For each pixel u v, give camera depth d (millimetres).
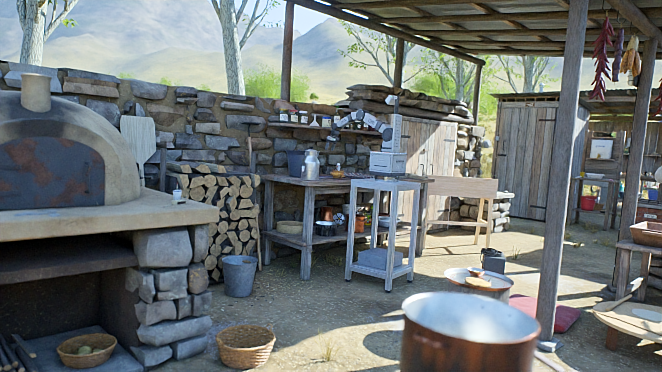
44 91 2099
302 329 2818
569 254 5464
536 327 1129
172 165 3320
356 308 3235
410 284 3879
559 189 2699
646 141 10435
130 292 2295
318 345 2611
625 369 2548
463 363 1029
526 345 1048
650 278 4201
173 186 3278
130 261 2180
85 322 2580
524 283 4120
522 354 1043
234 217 3556
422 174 5896
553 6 4083
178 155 3622
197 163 3359
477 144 6993
